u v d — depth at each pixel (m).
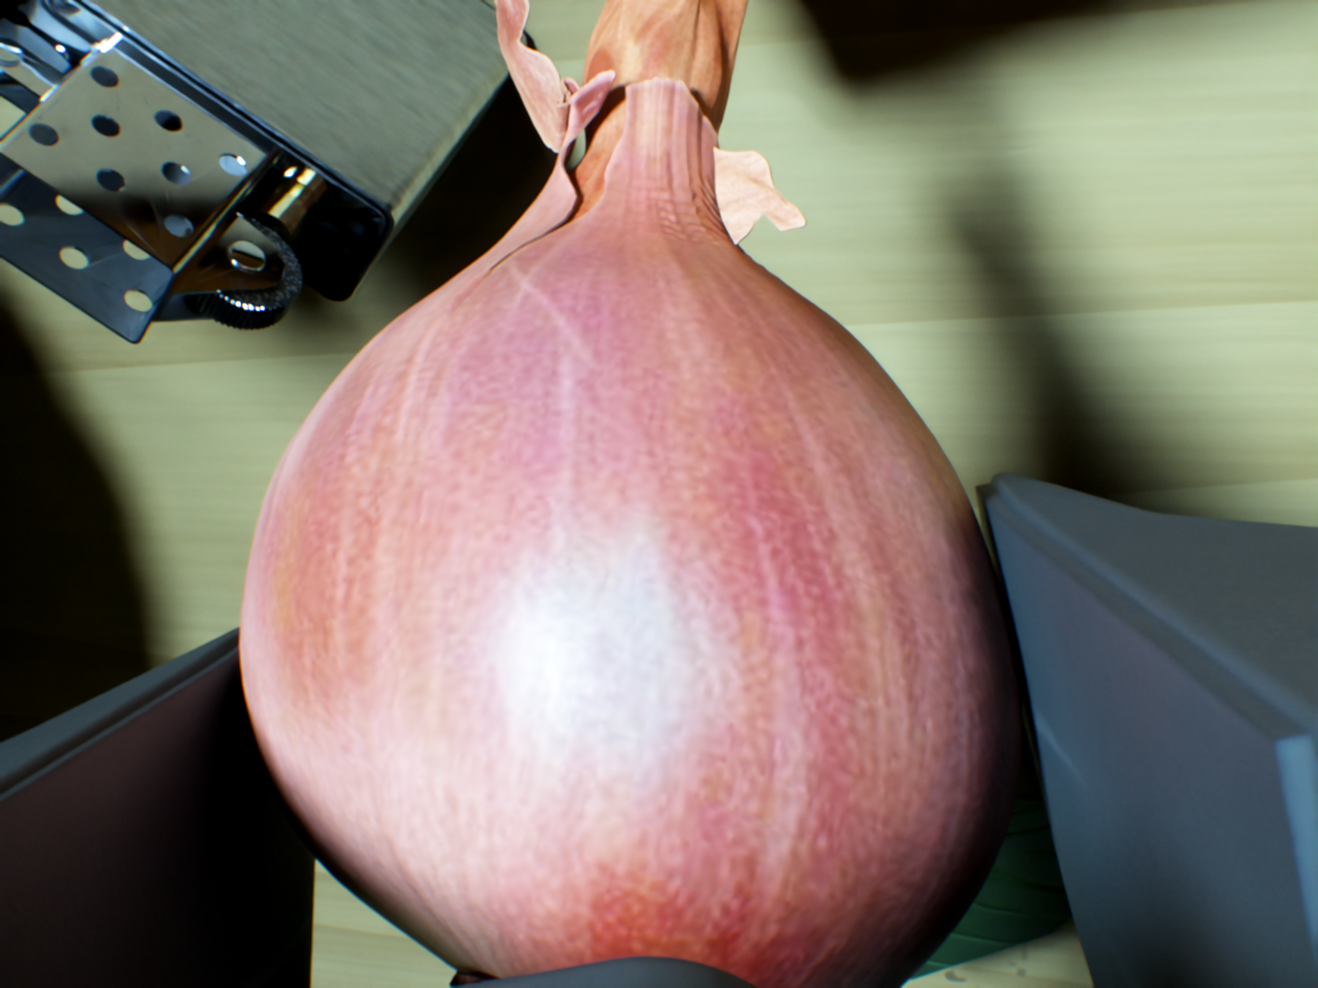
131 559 0.268
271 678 0.110
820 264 0.206
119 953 0.099
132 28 0.169
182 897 0.108
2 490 0.266
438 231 0.218
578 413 0.105
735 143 0.200
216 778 0.115
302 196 0.174
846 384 0.112
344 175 0.172
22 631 0.285
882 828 0.103
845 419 0.109
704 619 0.100
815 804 0.101
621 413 0.105
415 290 0.224
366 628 0.104
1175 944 0.083
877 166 0.197
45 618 0.281
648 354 0.107
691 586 0.100
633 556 0.101
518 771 0.100
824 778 0.101
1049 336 0.203
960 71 0.188
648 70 0.132
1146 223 0.192
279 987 0.118
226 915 0.113
